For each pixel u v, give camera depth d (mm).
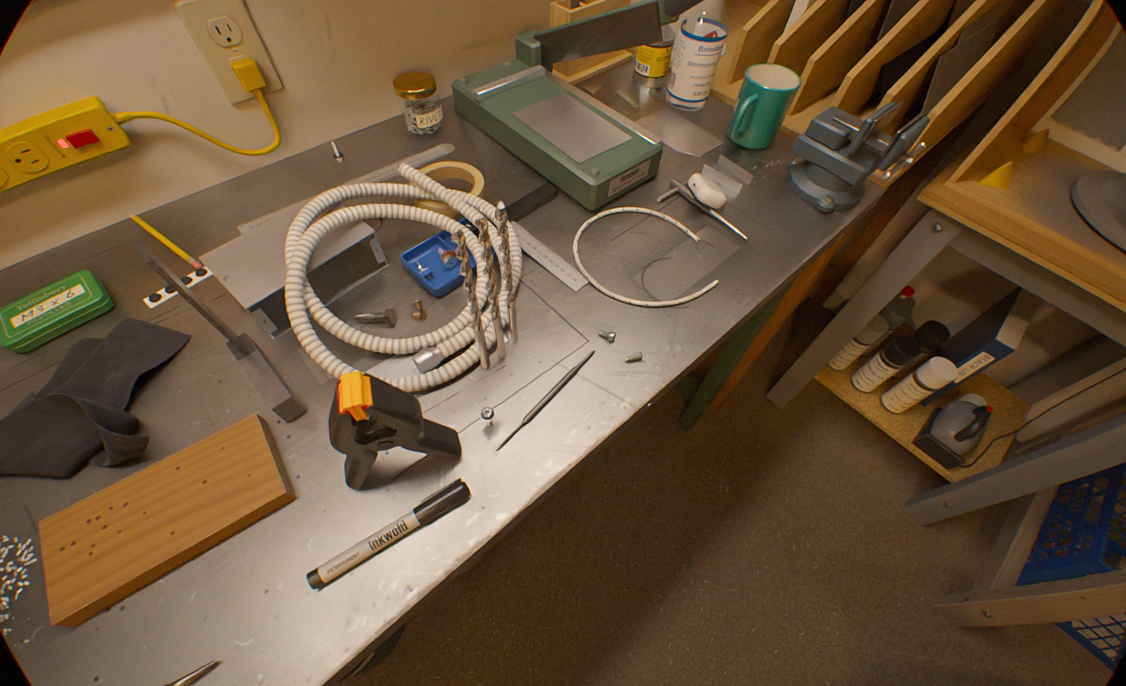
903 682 1033
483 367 465
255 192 605
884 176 548
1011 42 660
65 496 379
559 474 410
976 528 1237
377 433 335
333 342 477
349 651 328
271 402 403
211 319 384
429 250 553
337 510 383
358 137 685
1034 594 885
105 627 329
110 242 544
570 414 443
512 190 629
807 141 618
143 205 580
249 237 482
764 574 1150
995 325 1072
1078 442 836
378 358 469
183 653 323
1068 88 811
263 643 329
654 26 543
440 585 364
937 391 1184
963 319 1329
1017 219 732
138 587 342
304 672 320
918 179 1157
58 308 462
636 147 615
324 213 508
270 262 463
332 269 532
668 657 1042
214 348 467
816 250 589
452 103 750
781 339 1572
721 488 1271
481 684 999
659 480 1277
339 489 393
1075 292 750
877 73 742
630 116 750
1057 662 1062
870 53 681
